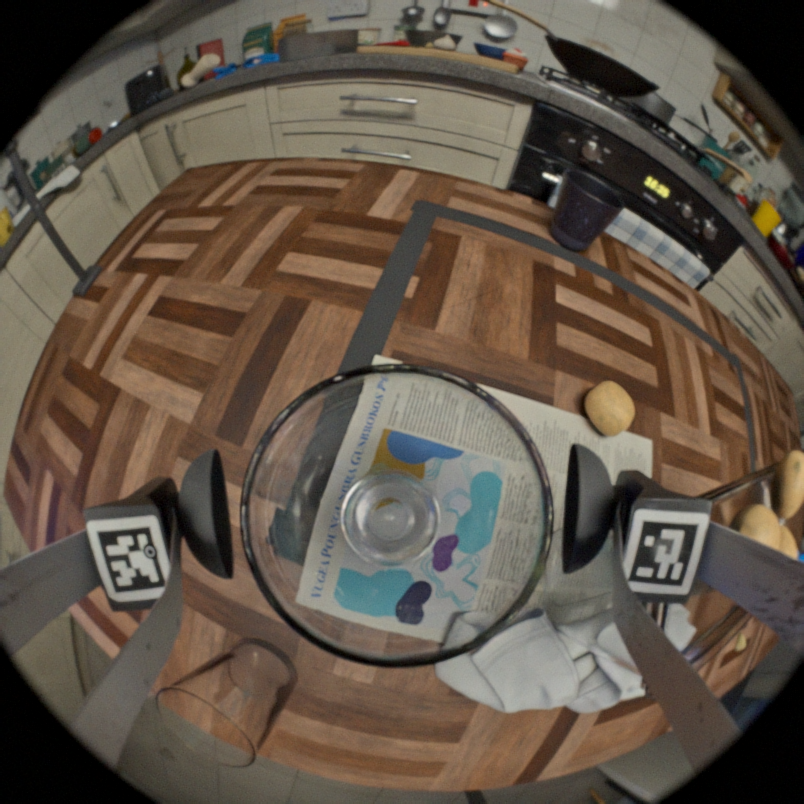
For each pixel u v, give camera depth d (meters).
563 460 0.240
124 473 0.200
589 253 0.357
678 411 0.272
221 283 0.286
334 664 0.166
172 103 0.339
